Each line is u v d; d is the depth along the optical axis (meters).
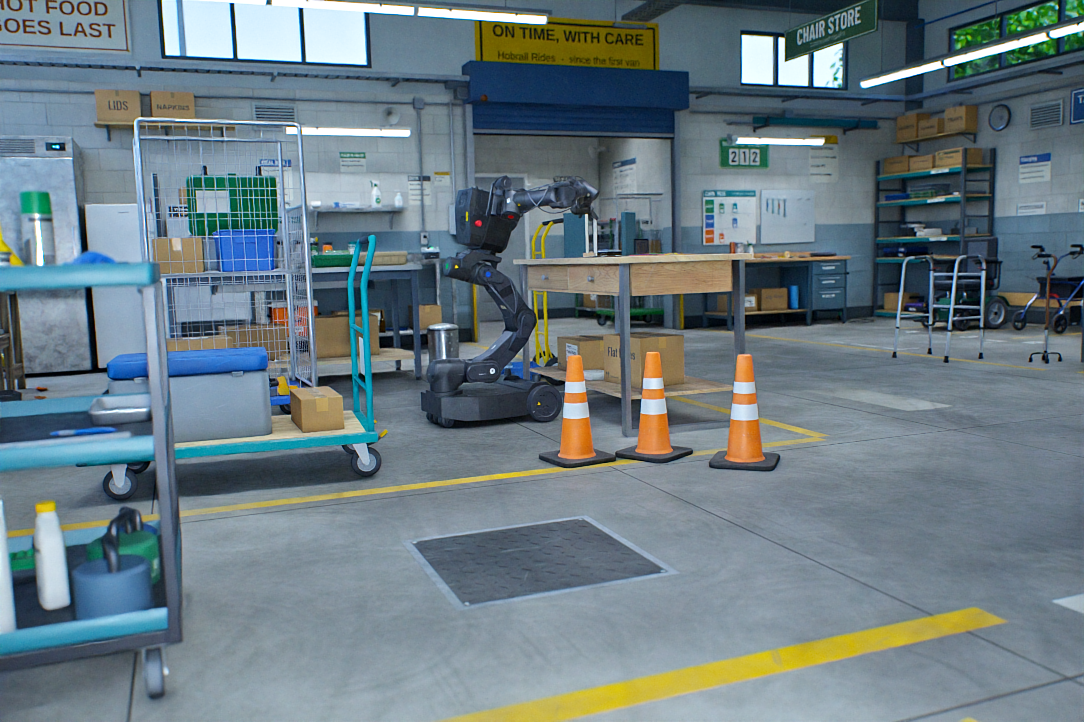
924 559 2.635
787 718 1.762
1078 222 9.613
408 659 2.071
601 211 13.401
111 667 2.073
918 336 9.175
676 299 10.755
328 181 9.282
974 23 10.796
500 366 5.081
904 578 2.489
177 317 8.196
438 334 7.222
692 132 10.714
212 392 3.665
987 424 4.586
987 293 10.695
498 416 4.923
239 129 8.929
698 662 2.014
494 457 4.149
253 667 2.052
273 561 2.782
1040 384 5.835
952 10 11.052
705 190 10.837
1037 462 3.762
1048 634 2.107
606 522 3.090
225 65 8.584
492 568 2.661
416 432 4.807
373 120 9.382
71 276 1.743
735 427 3.845
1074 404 5.081
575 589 2.474
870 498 3.293
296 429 3.871
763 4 10.742
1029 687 1.858
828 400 5.451
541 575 2.591
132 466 4.011
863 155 11.622
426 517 3.211
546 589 2.481
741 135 10.955
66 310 7.800
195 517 3.296
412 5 7.885
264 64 9.027
